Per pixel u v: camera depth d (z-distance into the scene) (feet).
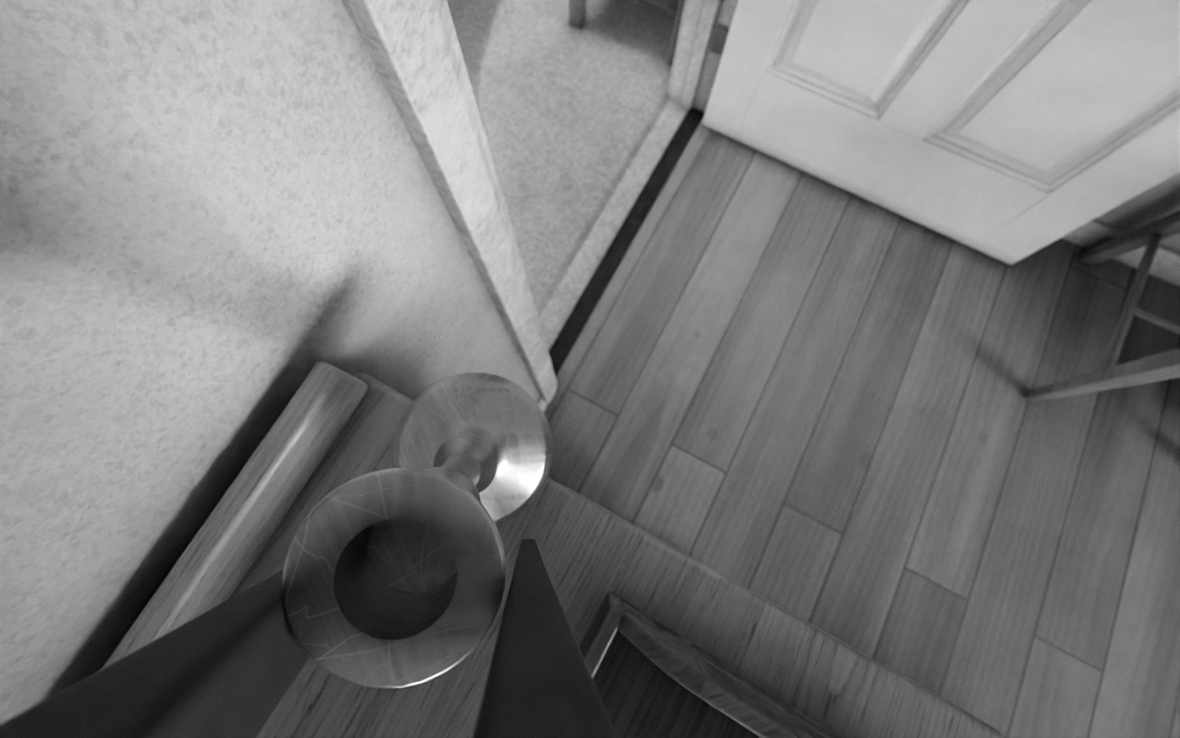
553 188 4.433
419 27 0.834
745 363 3.964
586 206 4.377
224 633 0.268
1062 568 3.516
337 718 0.950
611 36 4.895
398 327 1.347
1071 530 3.584
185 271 0.719
